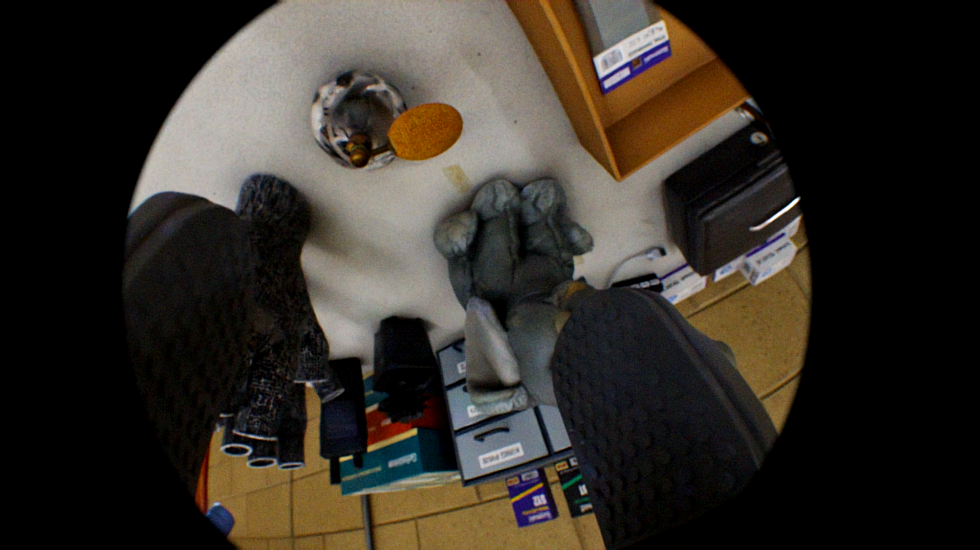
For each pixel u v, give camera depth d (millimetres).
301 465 246
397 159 263
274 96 198
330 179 262
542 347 215
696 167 328
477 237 302
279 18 159
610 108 261
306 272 342
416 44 196
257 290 180
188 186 228
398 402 408
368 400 547
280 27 164
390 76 209
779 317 535
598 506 59
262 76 185
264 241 209
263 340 166
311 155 241
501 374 252
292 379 171
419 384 468
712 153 321
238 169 232
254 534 1156
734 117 293
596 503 60
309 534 991
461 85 226
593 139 234
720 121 295
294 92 200
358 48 189
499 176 301
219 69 170
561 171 313
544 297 234
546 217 306
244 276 55
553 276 278
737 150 301
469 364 306
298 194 263
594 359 69
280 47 174
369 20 177
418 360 413
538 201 295
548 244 297
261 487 1256
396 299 420
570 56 163
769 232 355
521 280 270
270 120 211
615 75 232
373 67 202
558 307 216
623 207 376
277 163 238
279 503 1143
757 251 461
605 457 60
